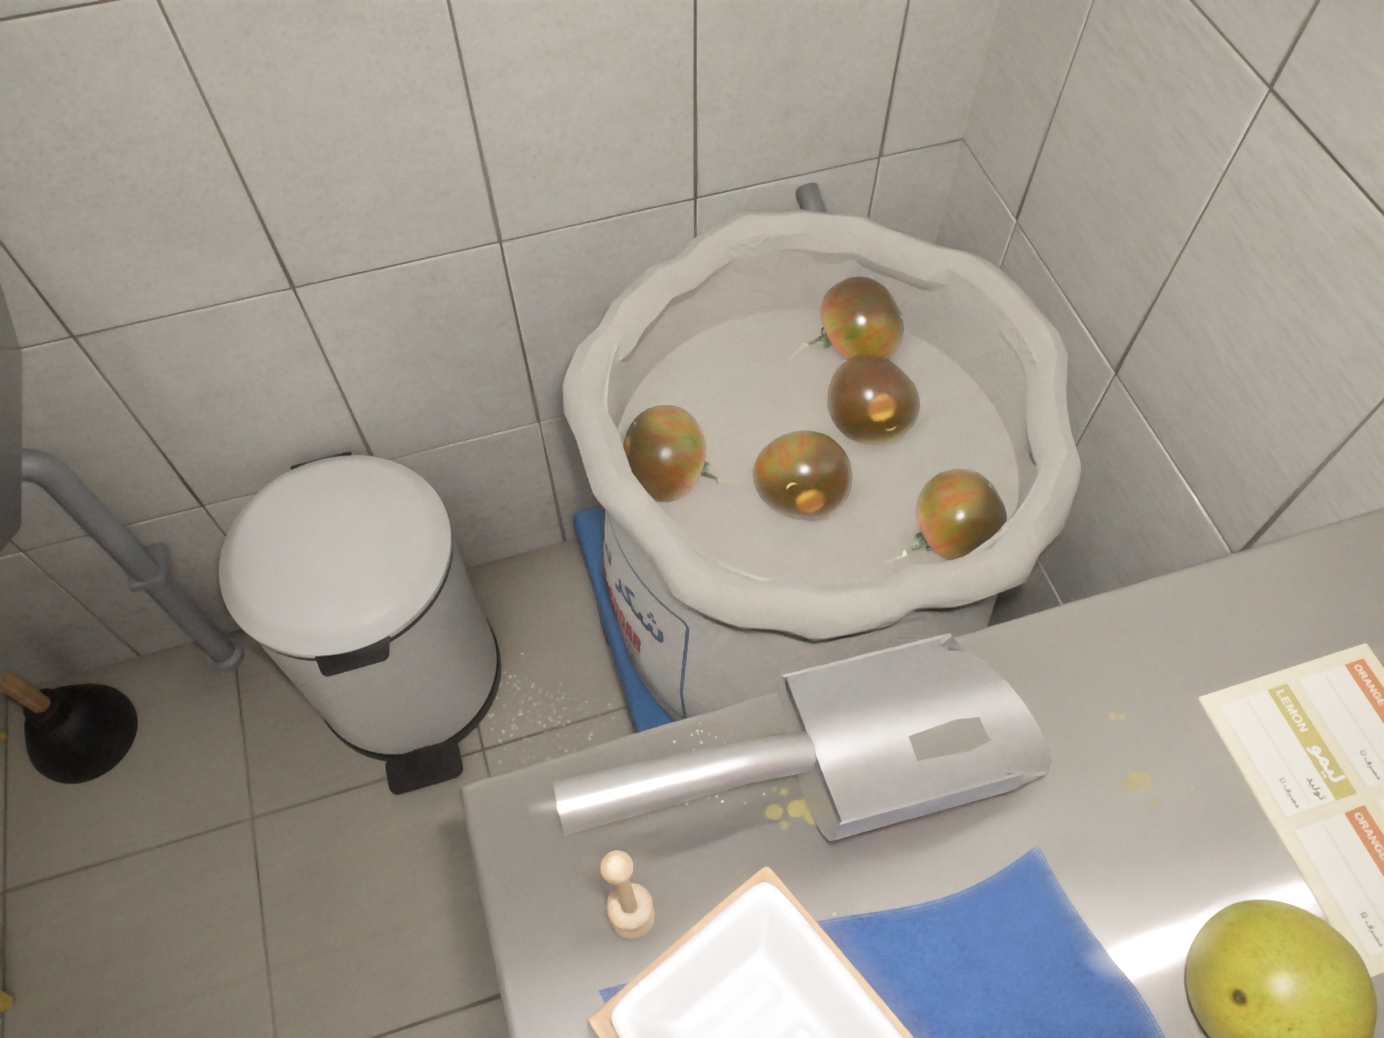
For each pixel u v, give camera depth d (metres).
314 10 0.804
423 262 1.043
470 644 1.301
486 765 1.406
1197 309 0.837
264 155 0.893
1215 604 0.571
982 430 0.946
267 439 1.188
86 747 1.360
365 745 1.366
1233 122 0.749
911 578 0.749
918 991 0.472
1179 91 0.793
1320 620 0.566
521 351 1.195
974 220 1.151
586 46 0.901
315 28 0.816
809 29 0.955
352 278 1.032
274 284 1.009
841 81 1.015
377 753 1.385
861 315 0.922
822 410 0.957
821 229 0.929
